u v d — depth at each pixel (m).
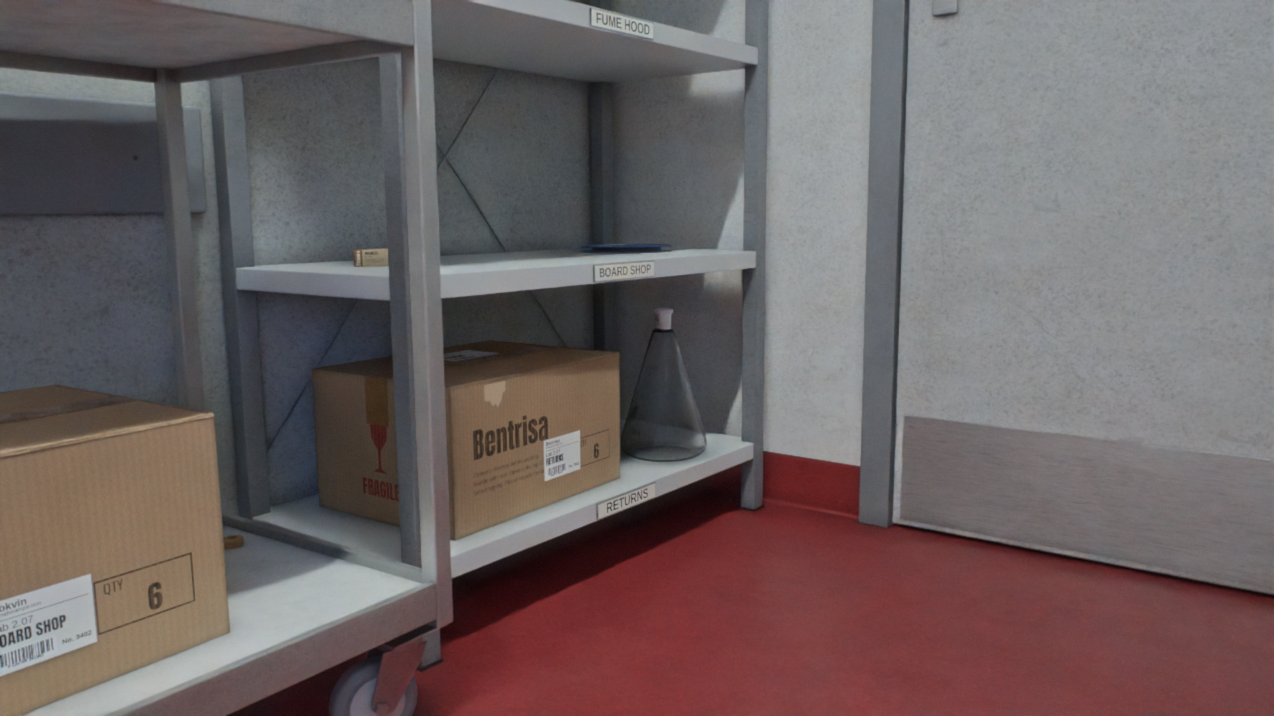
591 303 2.190
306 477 1.637
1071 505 1.692
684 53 1.724
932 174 1.765
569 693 1.251
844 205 1.892
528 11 1.372
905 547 1.781
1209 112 1.501
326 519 1.506
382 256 1.469
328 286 1.334
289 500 1.615
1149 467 1.612
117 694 0.894
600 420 1.662
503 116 1.927
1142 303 1.589
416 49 1.035
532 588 1.599
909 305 1.821
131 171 1.349
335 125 1.624
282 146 1.550
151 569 0.944
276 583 1.159
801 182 1.939
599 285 2.164
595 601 1.544
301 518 1.512
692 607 1.519
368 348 1.715
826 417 1.971
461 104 1.838
